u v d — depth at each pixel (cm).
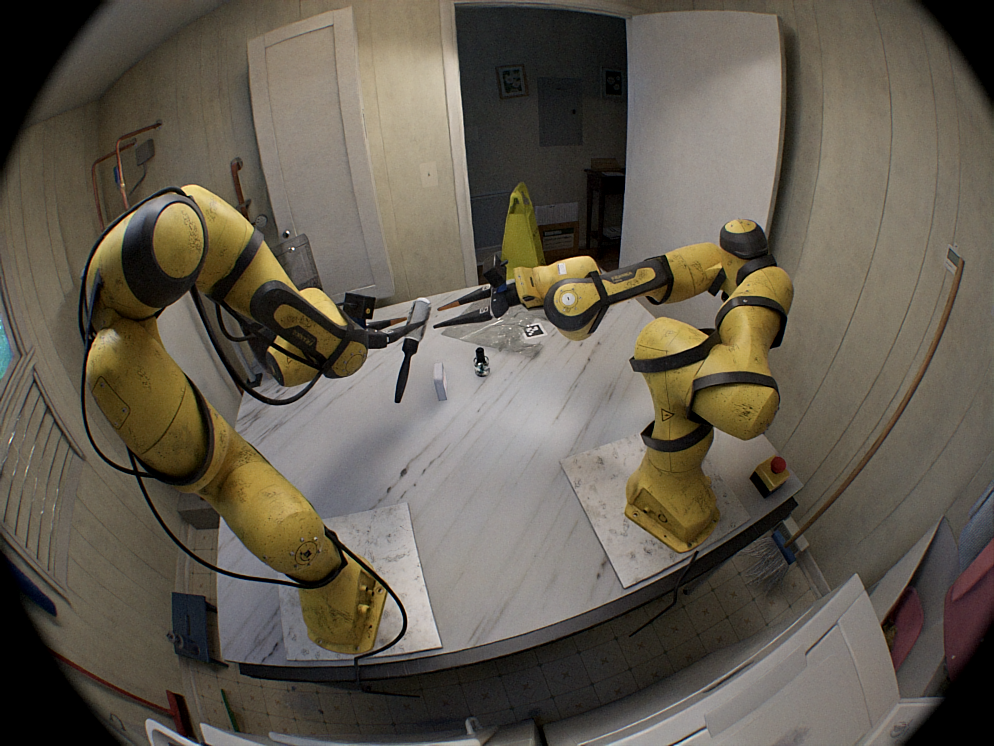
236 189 122.8
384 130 136.8
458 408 99.2
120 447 102.7
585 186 327.5
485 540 71.3
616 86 267.7
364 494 79.7
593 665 108.5
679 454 58.9
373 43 108.9
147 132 83.1
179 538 129.9
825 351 108.1
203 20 59.4
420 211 165.6
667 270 71.2
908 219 56.2
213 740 18.7
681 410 58.0
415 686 102.7
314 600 49.9
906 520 65.0
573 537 70.9
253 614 53.7
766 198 106.4
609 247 367.3
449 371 110.2
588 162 312.8
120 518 85.9
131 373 20.2
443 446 90.0
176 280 22.2
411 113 135.6
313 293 59.6
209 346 131.1
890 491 76.2
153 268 19.4
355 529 71.8
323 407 100.9
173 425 24.9
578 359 111.5
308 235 136.0
